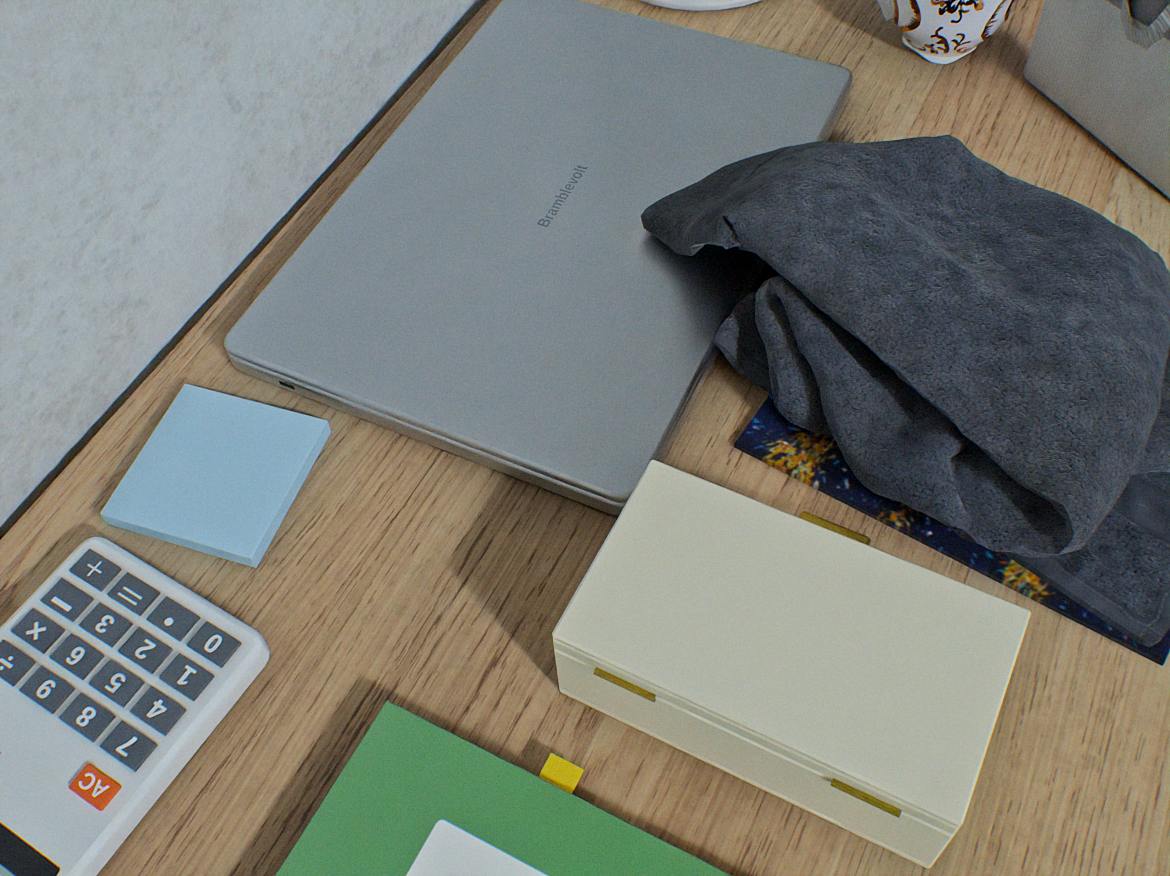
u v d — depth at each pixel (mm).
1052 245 525
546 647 476
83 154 498
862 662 411
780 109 637
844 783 396
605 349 543
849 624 419
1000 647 412
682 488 456
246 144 593
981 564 486
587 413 522
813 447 524
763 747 408
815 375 506
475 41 684
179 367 572
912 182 547
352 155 657
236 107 576
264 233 634
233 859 432
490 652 476
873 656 412
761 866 422
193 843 436
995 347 483
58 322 520
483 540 507
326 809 425
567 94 652
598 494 501
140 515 512
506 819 420
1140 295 507
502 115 644
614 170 614
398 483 526
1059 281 508
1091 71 618
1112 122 619
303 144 637
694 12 720
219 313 592
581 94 651
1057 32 630
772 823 431
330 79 638
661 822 433
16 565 510
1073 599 474
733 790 439
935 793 383
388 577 498
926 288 499
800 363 515
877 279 502
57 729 449
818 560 435
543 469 507
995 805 431
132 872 431
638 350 542
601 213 596
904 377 482
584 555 500
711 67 660
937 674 407
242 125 585
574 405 525
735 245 523
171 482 521
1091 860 418
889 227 519
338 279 577
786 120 631
